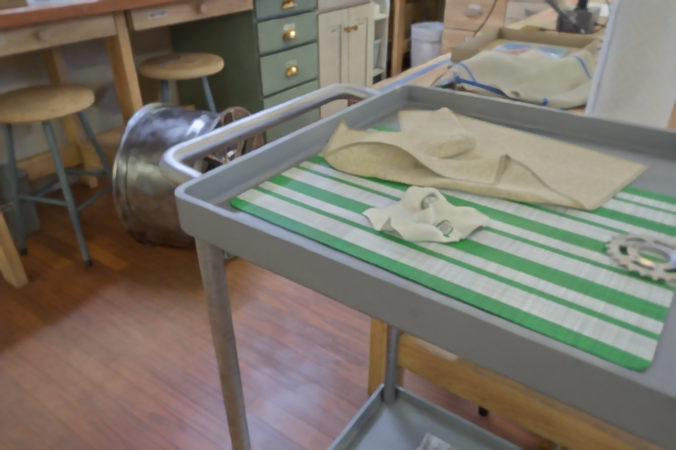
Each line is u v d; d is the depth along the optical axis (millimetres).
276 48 2357
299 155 615
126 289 1719
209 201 517
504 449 992
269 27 2282
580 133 664
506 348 325
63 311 1625
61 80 2100
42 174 2151
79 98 1685
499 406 1110
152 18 1809
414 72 1062
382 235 466
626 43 714
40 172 2142
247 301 1663
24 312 1621
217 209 449
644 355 338
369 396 1333
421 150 605
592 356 299
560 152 625
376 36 3681
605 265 425
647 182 558
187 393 1344
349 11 2720
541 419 1058
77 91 1752
